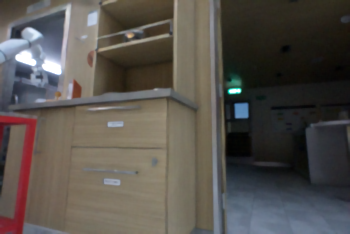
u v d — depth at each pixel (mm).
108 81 1519
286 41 3612
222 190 1436
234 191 2765
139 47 1345
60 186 1213
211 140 1362
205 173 1343
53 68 4904
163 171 975
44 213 1228
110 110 1159
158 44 1302
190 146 1299
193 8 1540
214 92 1394
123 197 1037
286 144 6009
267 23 3077
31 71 5244
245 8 2741
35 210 1261
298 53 4085
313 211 1965
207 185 1325
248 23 3081
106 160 1114
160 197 960
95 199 1101
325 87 5860
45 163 1293
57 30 3315
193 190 1306
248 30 3271
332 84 5806
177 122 1120
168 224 949
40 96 5723
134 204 1007
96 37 1439
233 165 6090
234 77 5592
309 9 2751
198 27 1535
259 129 6358
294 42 3645
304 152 3848
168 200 964
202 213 1310
